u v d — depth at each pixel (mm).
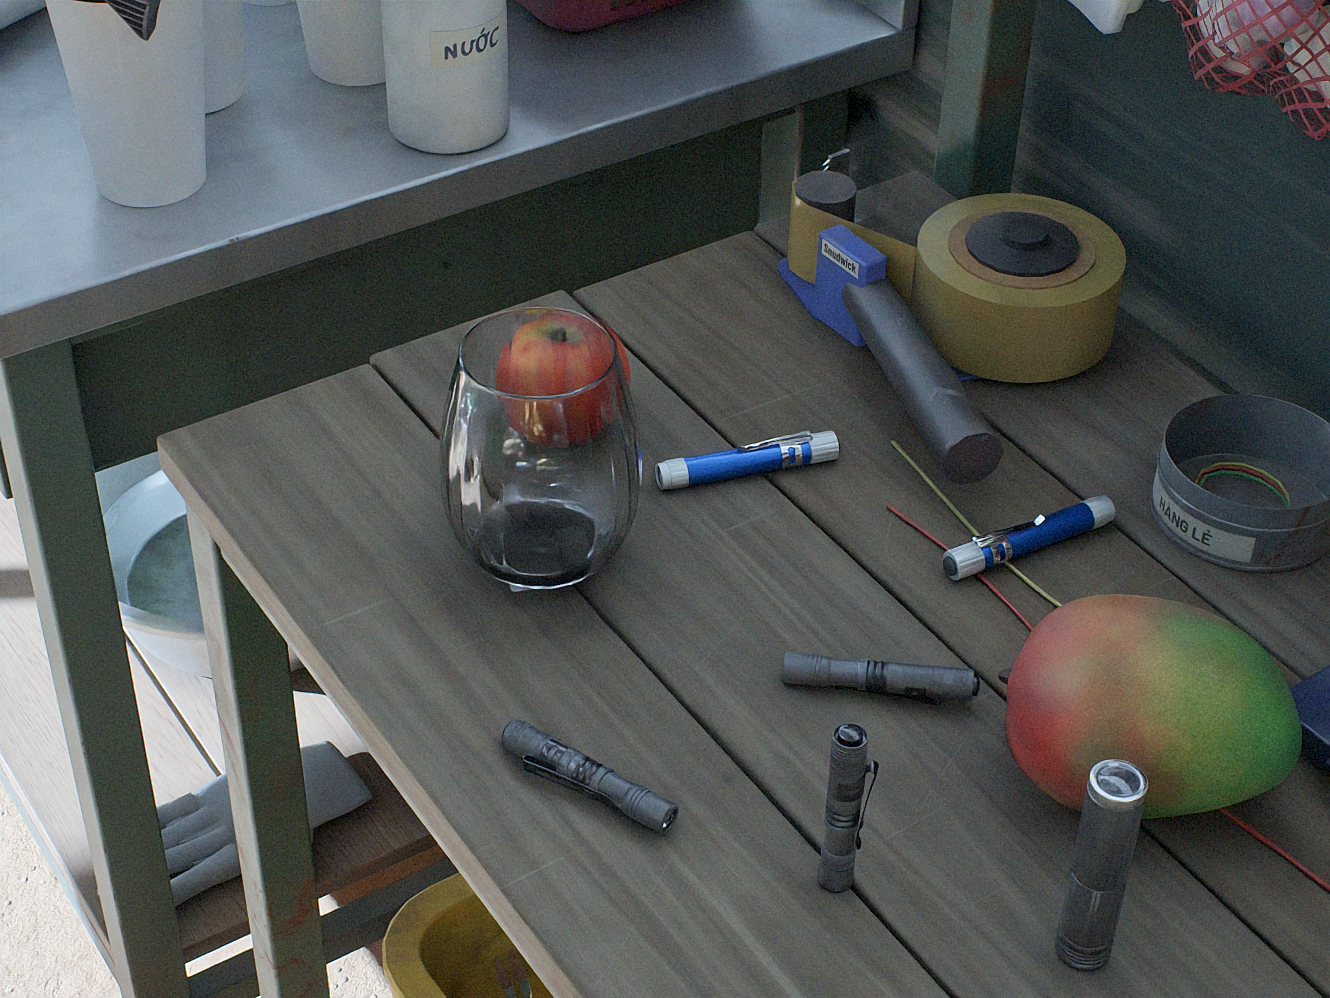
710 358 1195
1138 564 1072
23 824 1912
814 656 998
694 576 1059
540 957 897
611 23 1397
